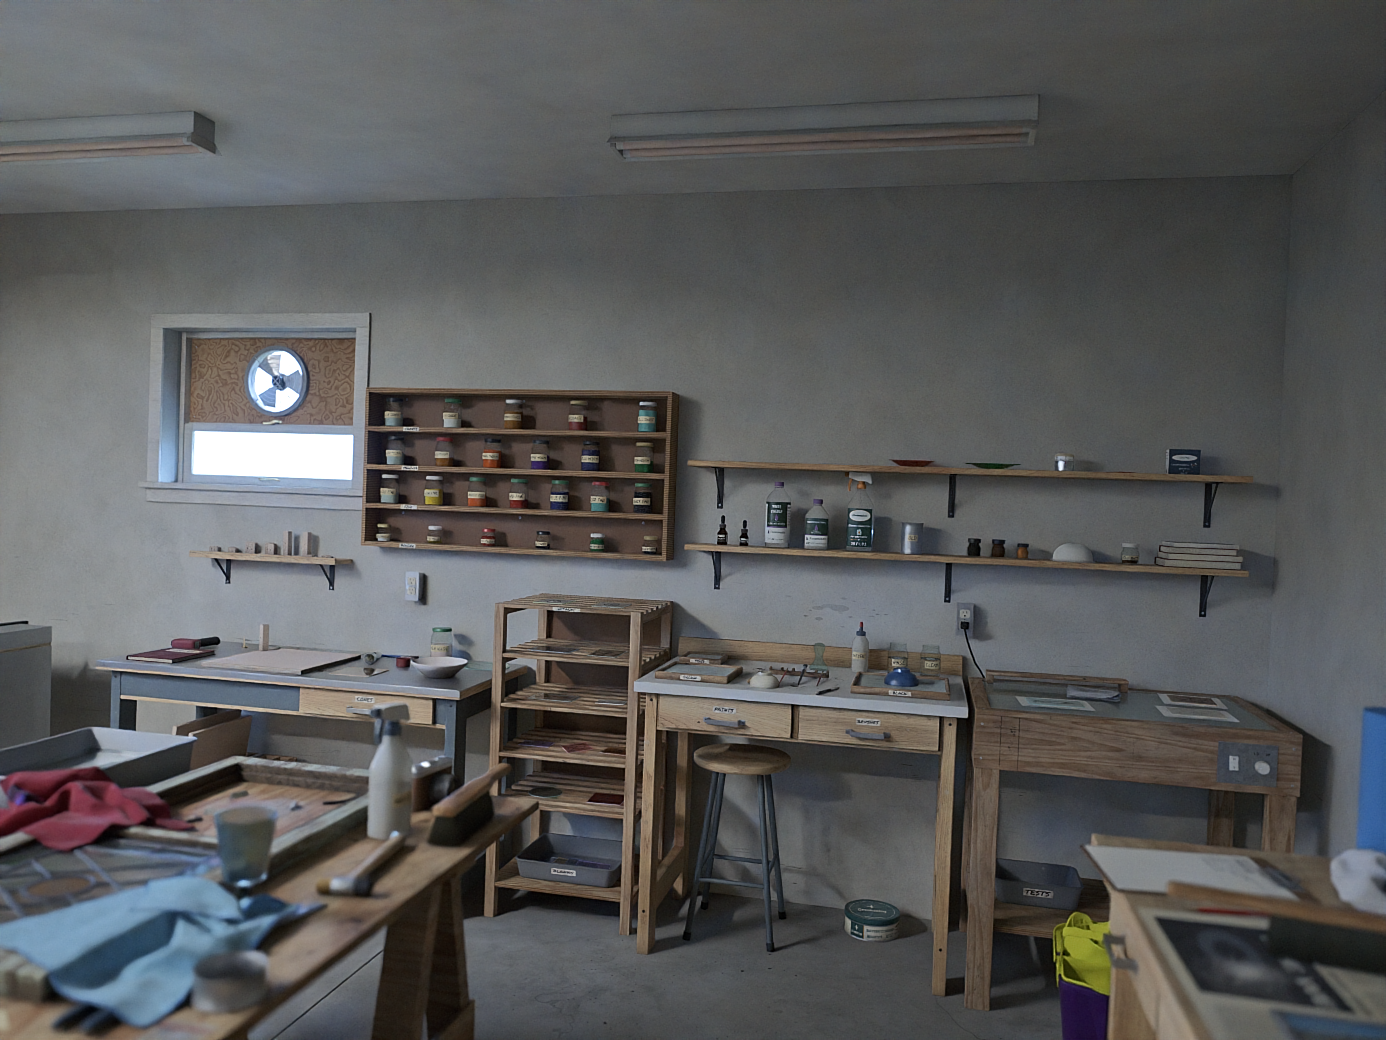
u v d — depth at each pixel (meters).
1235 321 3.486
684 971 3.248
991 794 3.053
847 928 3.582
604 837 4.004
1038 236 3.625
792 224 3.818
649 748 3.343
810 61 2.707
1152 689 3.556
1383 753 1.761
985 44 2.571
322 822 1.886
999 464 3.542
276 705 3.674
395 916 1.603
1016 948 3.512
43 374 4.565
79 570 4.533
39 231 4.562
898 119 2.947
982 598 3.679
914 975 3.280
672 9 2.449
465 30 2.601
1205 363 3.508
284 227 4.290
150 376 4.426
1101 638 3.591
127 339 4.466
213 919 1.483
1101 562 3.532
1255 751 2.885
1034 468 3.635
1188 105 2.903
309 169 3.793
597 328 3.990
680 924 3.606
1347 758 2.808
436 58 2.777
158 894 1.518
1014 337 3.646
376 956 3.271
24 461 4.592
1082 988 2.633
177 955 1.355
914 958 3.404
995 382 3.662
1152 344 3.545
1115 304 3.570
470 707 3.630
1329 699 2.948
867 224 3.756
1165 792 3.550
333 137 3.436
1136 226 3.553
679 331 3.917
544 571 4.048
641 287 3.949
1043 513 3.630
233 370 4.510
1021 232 3.637
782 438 3.834
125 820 1.836
